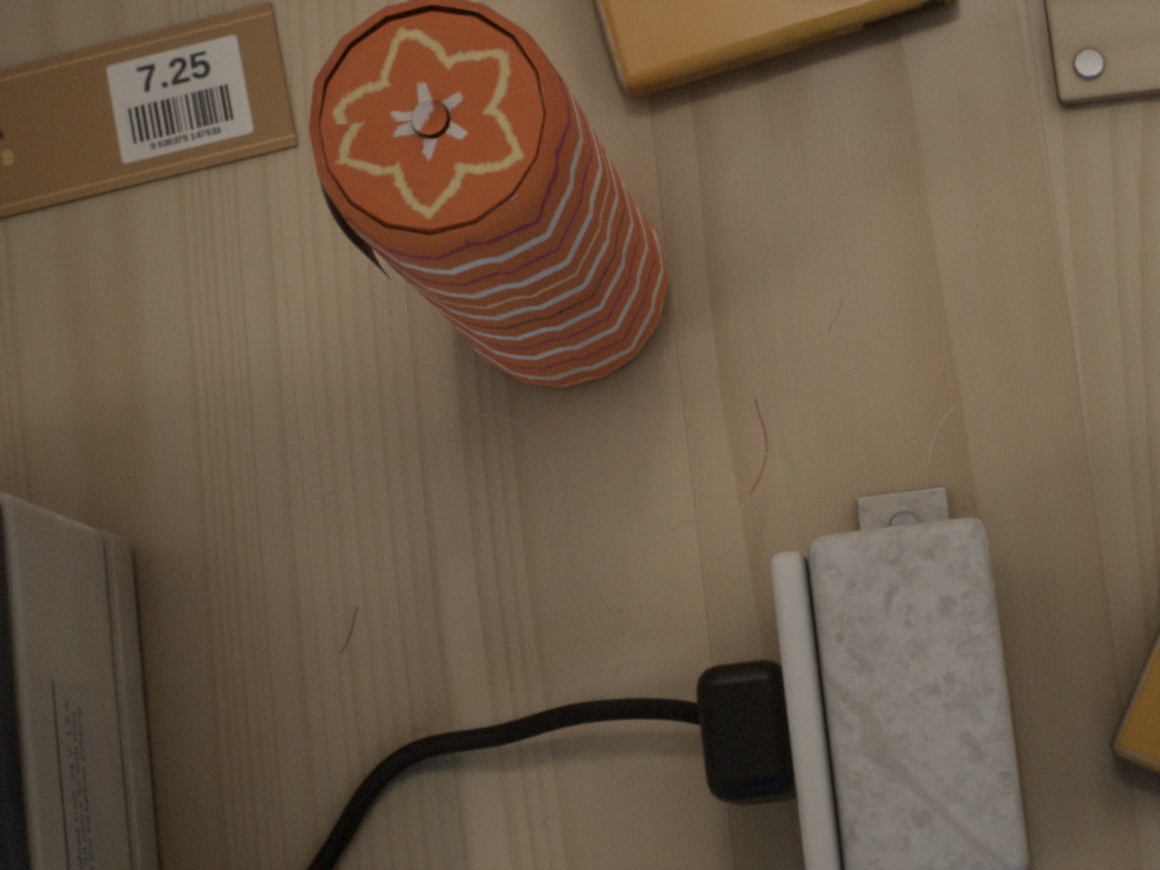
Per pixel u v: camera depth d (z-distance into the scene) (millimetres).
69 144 895
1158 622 846
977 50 881
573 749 852
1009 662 847
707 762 783
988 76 879
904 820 750
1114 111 874
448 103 685
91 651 814
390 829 852
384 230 682
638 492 864
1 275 891
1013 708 845
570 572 861
